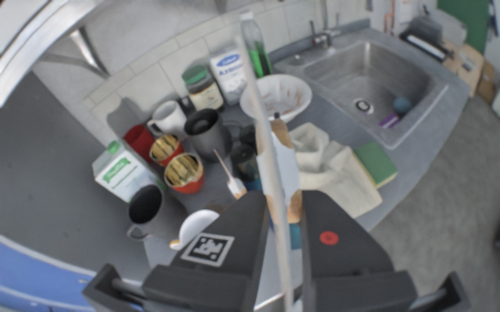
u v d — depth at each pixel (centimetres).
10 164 21.2
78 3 9.8
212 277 5.9
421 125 33.9
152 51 47.9
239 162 36.7
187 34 48.3
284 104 52.2
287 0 49.1
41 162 29.8
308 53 63.4
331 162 36.5
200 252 8.0
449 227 71.3
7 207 17.9
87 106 49.6
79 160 43.8
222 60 47.7
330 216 8.8
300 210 10.7
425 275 67.2
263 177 10.3
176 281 5.9
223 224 9.7
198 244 8.5
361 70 69.2
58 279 26.8
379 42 56.3
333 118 44.8
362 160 33.6
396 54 49.4
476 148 76.9
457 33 46.8
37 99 33.8
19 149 24.5
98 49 40.9
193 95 51.3
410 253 79.8
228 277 5.8
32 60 10.7
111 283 7.1
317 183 35.9
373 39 58.5
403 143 34.2
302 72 58.0
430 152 30.0
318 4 52.5
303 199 10.6
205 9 45.1
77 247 29.4
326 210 9.3
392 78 57.6
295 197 10.1
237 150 38.2
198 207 44.3
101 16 35.0
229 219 10.0
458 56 51.5
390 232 92.7
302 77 56.5
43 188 27.8
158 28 44.4
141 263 46.1
